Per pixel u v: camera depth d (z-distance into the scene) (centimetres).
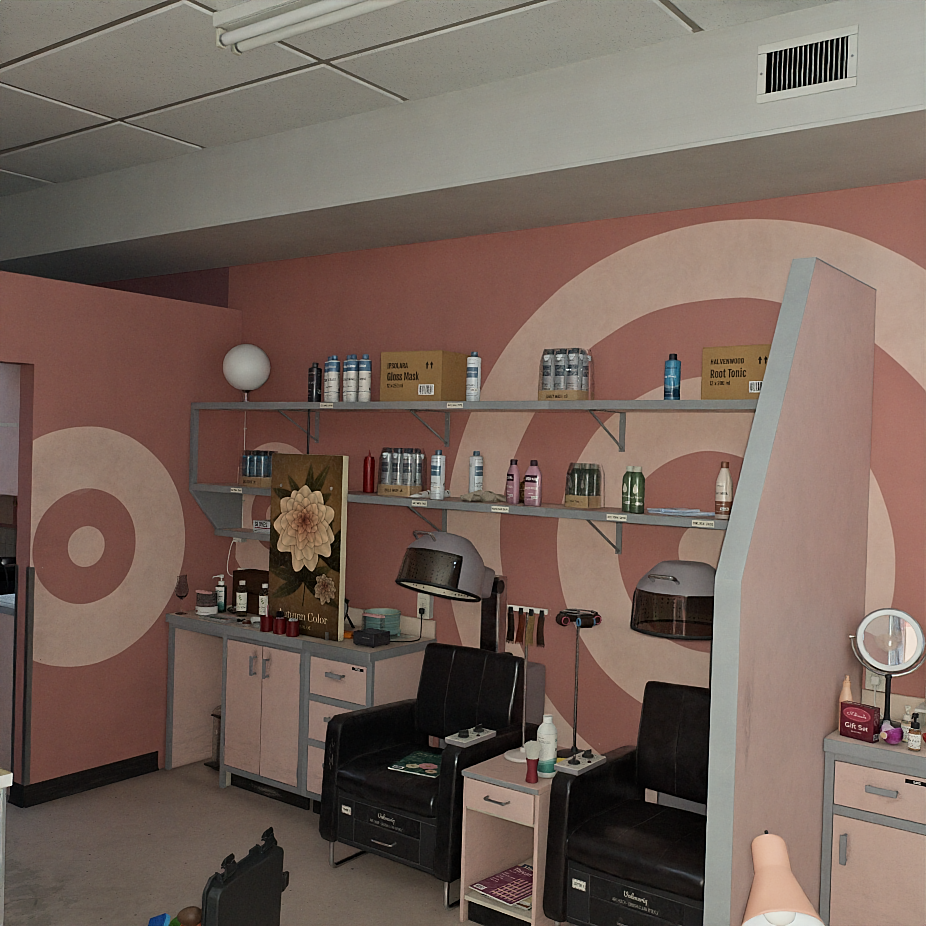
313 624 475.8
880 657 340.5
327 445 525.6
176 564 535.2
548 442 445.4
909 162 334.9
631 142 338.7
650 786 377.4
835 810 329.2
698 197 388.4
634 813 359.1
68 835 438.6
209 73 372.2
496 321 462.3
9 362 460.9
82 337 486.5
